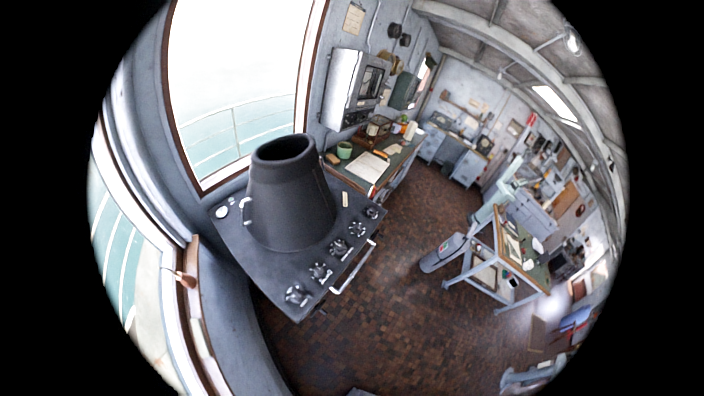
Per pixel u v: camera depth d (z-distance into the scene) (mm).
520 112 1898
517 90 1403
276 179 397
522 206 1953
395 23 725
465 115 2692
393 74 1228
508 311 1236
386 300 1295
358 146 1289
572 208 1533
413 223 2061
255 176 381
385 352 924
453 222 2268
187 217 427
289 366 676
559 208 2112
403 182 2644
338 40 585
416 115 3201
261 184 396
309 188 487
